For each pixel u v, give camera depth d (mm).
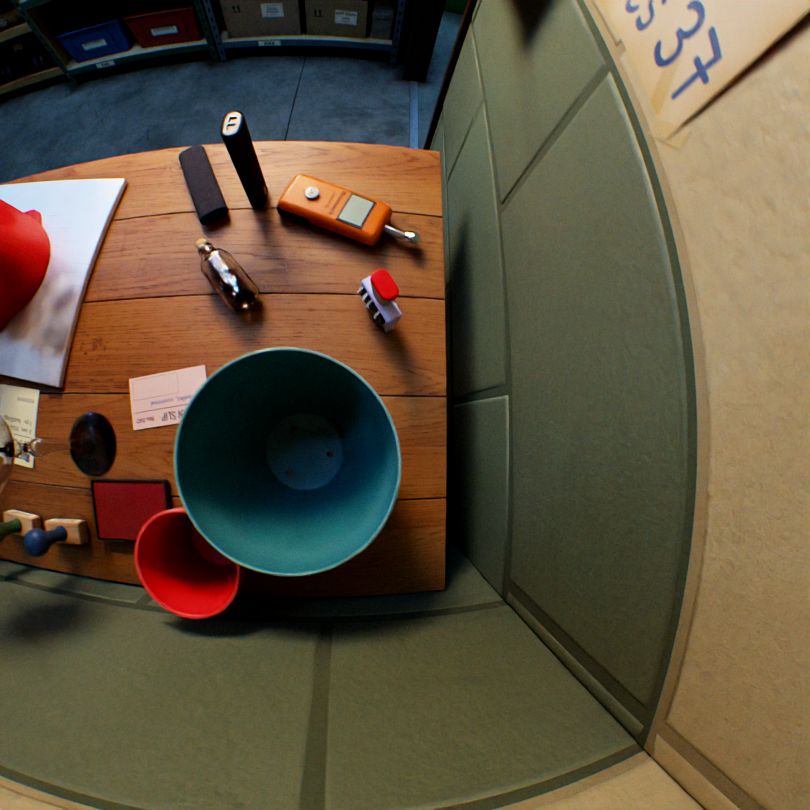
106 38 845
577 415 242
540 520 289
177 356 338
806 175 71
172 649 221
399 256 391
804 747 52
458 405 545
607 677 175
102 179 312
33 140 958
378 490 298
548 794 114
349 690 209
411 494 377
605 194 193
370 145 394
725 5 70
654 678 137
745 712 82
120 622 237
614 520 195
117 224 326
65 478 299
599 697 176
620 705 156
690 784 89
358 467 341
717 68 89
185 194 345
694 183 125
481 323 444
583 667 202
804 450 85
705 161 115
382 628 301
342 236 380
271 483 338
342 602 350
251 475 322
